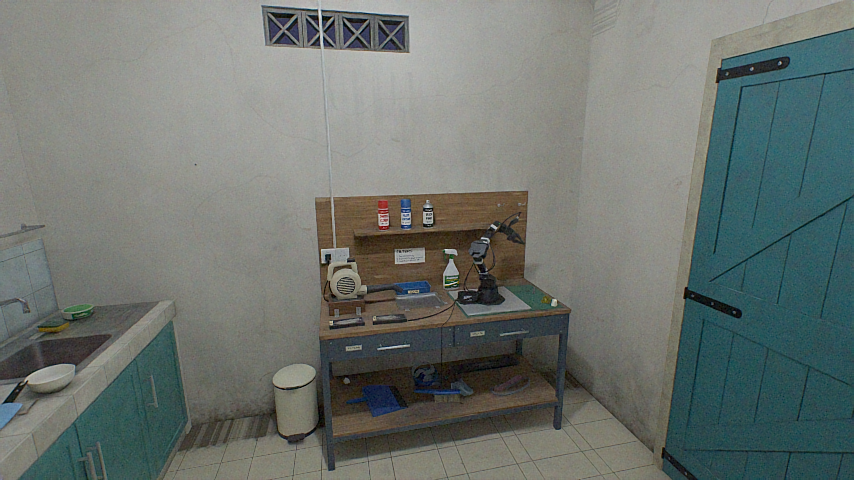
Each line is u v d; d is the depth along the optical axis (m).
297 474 2.244
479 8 2.494
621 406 2.628
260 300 2.578
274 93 2.337
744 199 1.715
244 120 2.332
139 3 2.105
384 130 2.523
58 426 1.421
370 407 2.406
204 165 2.336
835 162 1.407
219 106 2.288
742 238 1.725
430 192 2.678
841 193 1.388
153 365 2.145
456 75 2.550
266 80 2.313
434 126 2.589
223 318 2.550
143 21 2.125
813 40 1.443
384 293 2.665
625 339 2.550
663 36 2.136
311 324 2.690
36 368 1.921
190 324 2.512
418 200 2.652
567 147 2.834
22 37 2.030
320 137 2.446
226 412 2.689
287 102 2.362
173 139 2.272
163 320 2.284
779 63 1.543
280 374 2.514
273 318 2.623
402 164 2.595
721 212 1.819
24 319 2.069
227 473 2.259
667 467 2.206
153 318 2.174
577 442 2.469
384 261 2.691
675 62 2.071
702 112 1.870
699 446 2.000
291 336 2.677
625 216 2.484
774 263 1.615
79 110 2.146
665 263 2.205
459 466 2.288
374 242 2.646
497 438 2.505
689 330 2.010
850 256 1.382
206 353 2.574
